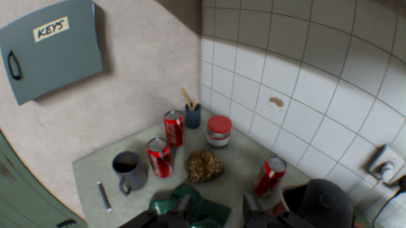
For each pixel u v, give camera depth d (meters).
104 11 0.346
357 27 0.206
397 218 0.139
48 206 0.411
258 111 0.527
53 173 0.406
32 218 0.347
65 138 0.413
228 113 0.648
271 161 0.356
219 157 0.514
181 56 0.604
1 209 0.194
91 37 0.302
